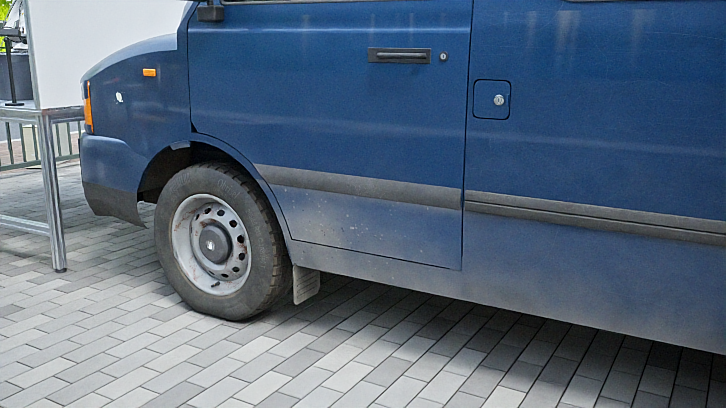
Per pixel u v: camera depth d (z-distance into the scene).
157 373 2.212
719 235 1.615
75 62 3.054
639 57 1.630
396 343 2.445
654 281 1.733
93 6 3.104
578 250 1.813
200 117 2.398
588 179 1.751
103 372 2.222
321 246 2.280
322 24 2.072
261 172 2.301
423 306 2.779
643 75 1.632
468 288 2.043
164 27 3.513
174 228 2.658
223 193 2.466
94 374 2.202
